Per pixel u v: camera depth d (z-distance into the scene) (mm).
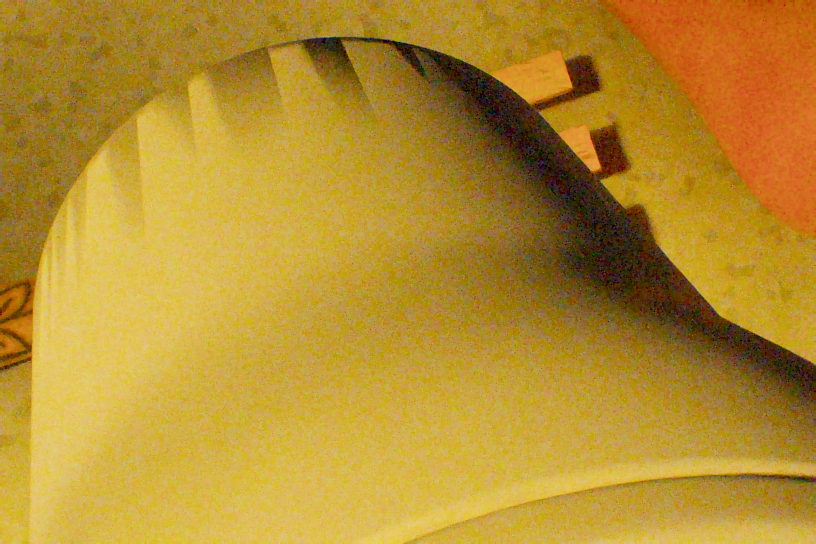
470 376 96
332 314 112
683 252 442
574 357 98
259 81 156
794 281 442
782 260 443
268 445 96
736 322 438
